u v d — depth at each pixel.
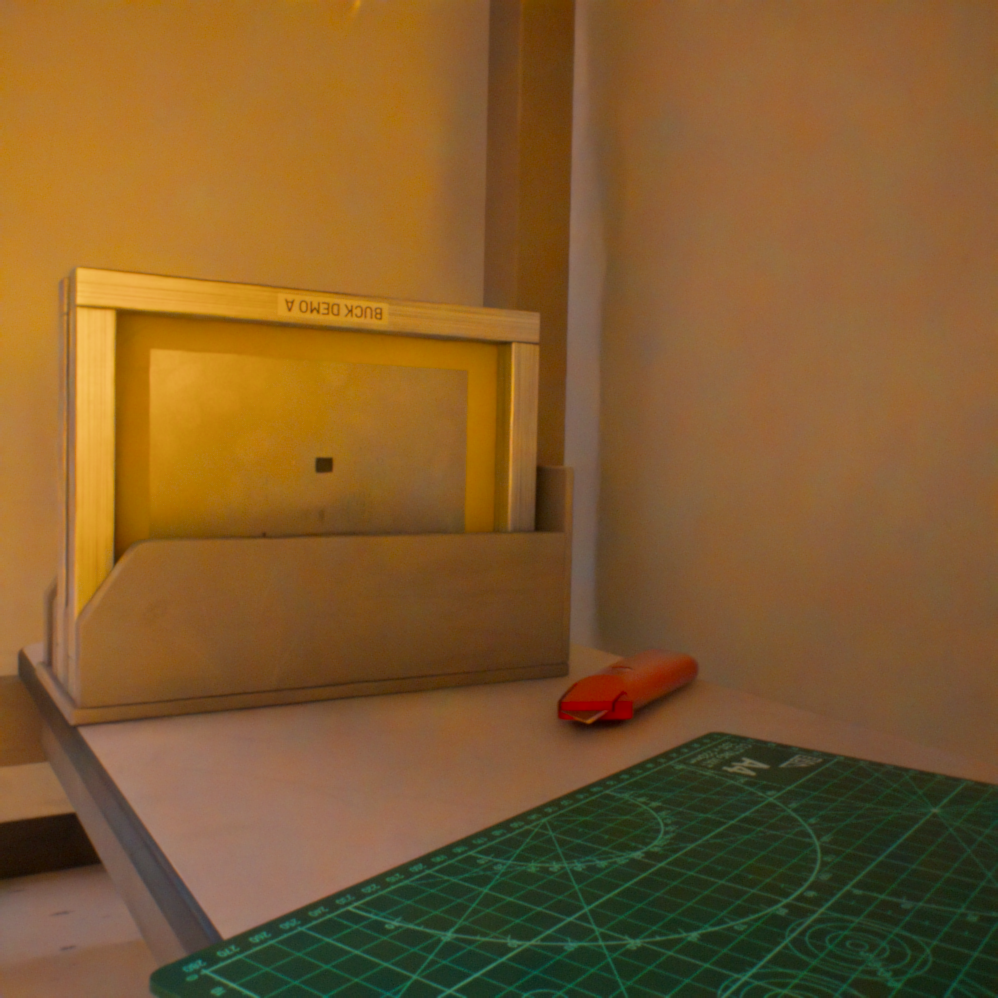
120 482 0.517
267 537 0.529
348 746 0.459
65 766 0.571
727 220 0.756
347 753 0.449
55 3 0.769
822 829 0.360
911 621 0.622
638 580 0.845
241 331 0.543
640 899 0.300
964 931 0.284
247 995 0.243
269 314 0.532
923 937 0.280
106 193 0.793
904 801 0.392
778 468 0.714
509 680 0.595
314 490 0.567
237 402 0.544
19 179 0.763
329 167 0.878
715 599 0.768
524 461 0.611
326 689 0.541
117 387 0.514
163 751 0.446
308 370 0.562
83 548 0.494
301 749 0.453
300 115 0.864
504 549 0.589
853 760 0.444
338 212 0.884
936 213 0.607
